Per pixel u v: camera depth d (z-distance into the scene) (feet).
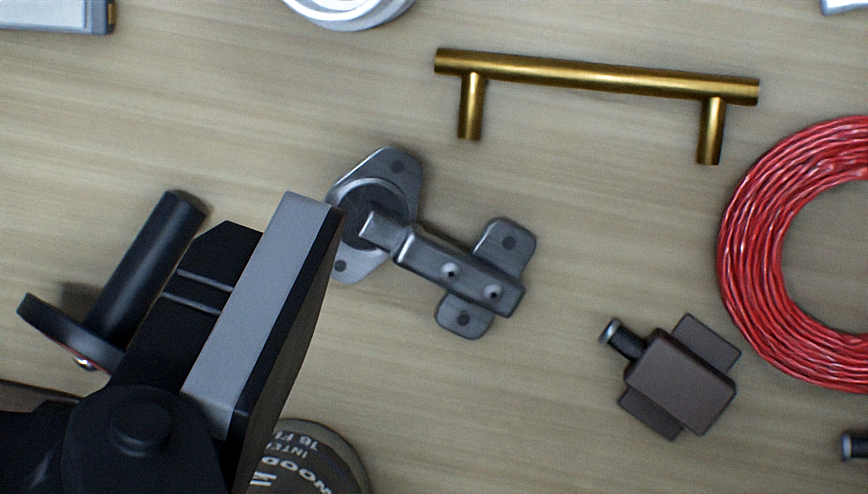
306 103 2.102
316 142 2.110
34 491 0.423
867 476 2.094
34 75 2.146
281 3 2.081
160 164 2.146
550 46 2.043
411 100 2.082
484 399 2.147
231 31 2.097
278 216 0.526
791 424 2.095
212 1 2.093
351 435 2.183
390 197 2.053
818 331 2.027
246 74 2.106
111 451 0.419
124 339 2.076
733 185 2.045
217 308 0.501
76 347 1.974
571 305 2.105
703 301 2.079
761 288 2.027
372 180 2.039
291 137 2.114
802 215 2.040
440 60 2.031
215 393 0.451
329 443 2.129
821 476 2.103
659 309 2.090
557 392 2.131
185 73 2.117
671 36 2.019
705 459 2.120
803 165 1.980
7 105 2.160
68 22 2.084
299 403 2.184
